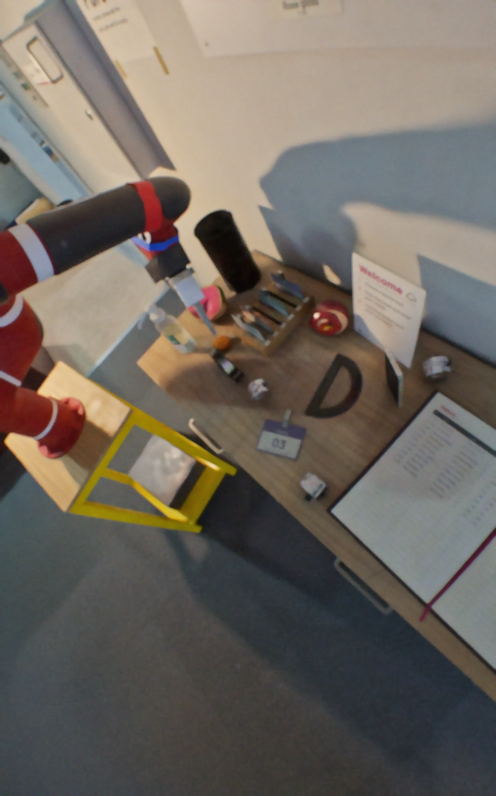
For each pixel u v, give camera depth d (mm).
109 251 3043
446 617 480
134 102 760
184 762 1235
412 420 630
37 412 947
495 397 592
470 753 960
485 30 247
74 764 1367
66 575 1812
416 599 512
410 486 577
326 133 480
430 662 1113
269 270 927
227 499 1669
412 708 1072
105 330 2565
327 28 333
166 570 1624
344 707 1145
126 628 1567
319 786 1060
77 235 500
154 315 795
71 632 1656
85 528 1896
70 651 1613
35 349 841
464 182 392
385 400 668
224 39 432
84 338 2626
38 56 690
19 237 458
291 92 458
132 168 885
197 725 1282
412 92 347
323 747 1110
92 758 1354
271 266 930
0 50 942
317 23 336
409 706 1078
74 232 496
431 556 521
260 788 1114
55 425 1003
